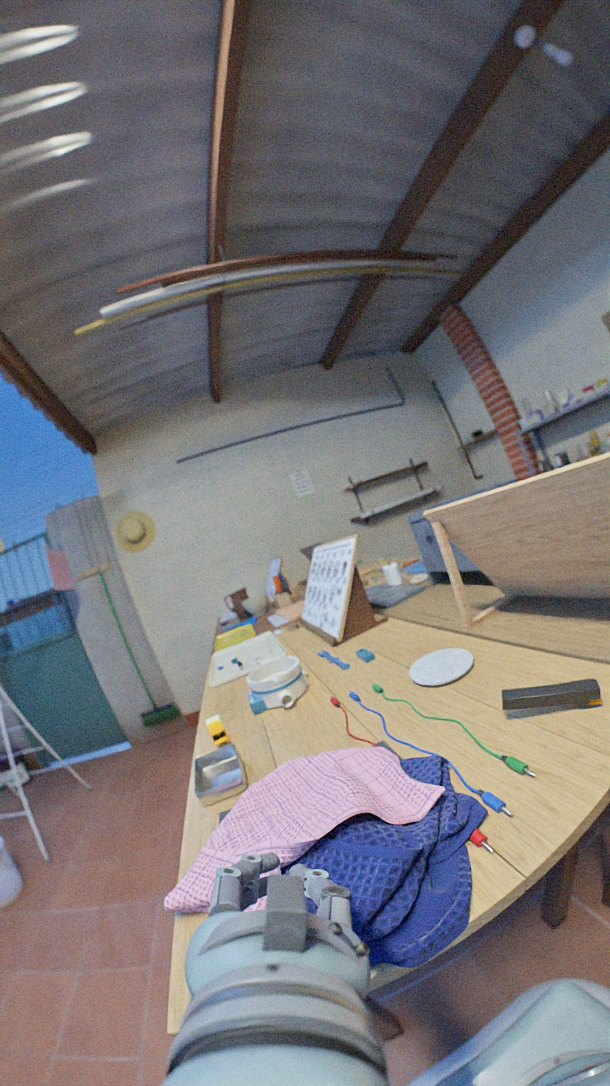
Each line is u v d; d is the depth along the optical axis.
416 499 2.902
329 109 0.574
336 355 2.597
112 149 0.509
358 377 2.905
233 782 0.363
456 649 0.534
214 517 2.478
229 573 2.463
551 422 1.990
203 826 0.308
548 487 0.353
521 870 0.133
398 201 1.149
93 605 2.199
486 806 0.212
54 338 1.233
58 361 1.404
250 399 2.637
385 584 1.314
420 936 0.113
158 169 0.652
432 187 0.955
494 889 0.129
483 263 1.769
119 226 0.853
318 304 2.027
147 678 2.237
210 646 2.374
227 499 2.514
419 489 2.921
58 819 1.235
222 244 1.058
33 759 1.899
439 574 1.051
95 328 1.102
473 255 1.753
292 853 0.192
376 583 1.486
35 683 2.043
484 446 2.785
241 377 2.608
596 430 1.661
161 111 0.433
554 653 0.393
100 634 2.189
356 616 0.872
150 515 2.367
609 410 1.505
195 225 0.998
